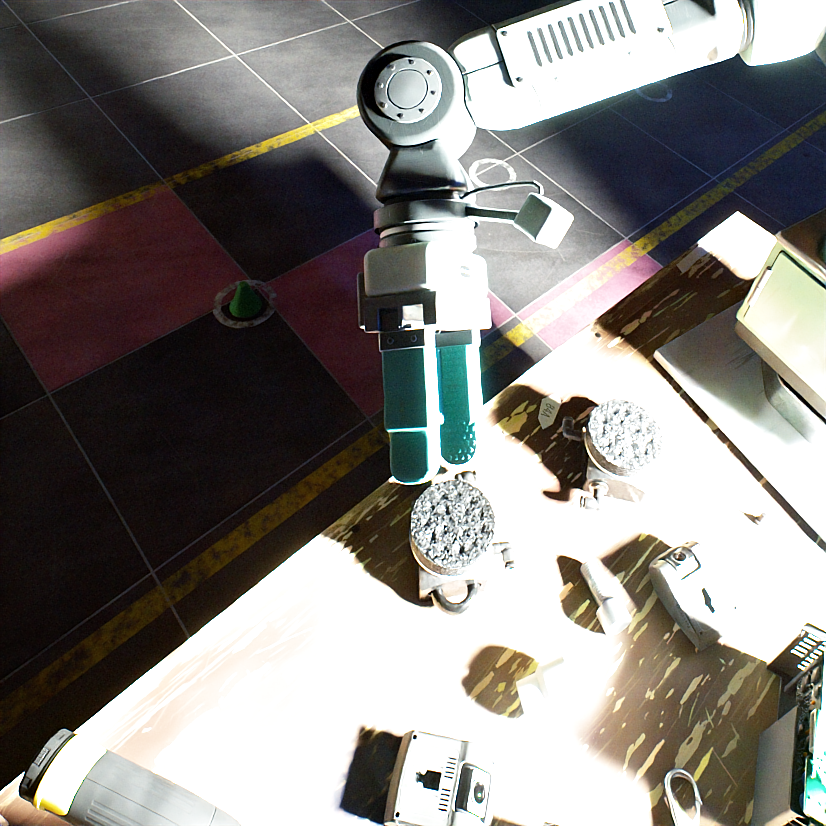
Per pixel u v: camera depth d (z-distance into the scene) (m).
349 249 2.181
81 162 2.285
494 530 0.786
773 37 0.497
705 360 1.047
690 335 1.075
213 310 1.962
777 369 0.981
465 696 0.738
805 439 0.978
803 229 0.909
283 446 1.723
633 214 2.473
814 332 0.904
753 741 0.751
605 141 2.745
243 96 2.628
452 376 0.507
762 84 3.195
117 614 1.453
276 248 2.145
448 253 0.463
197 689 0.715
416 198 0.476
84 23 2.799
